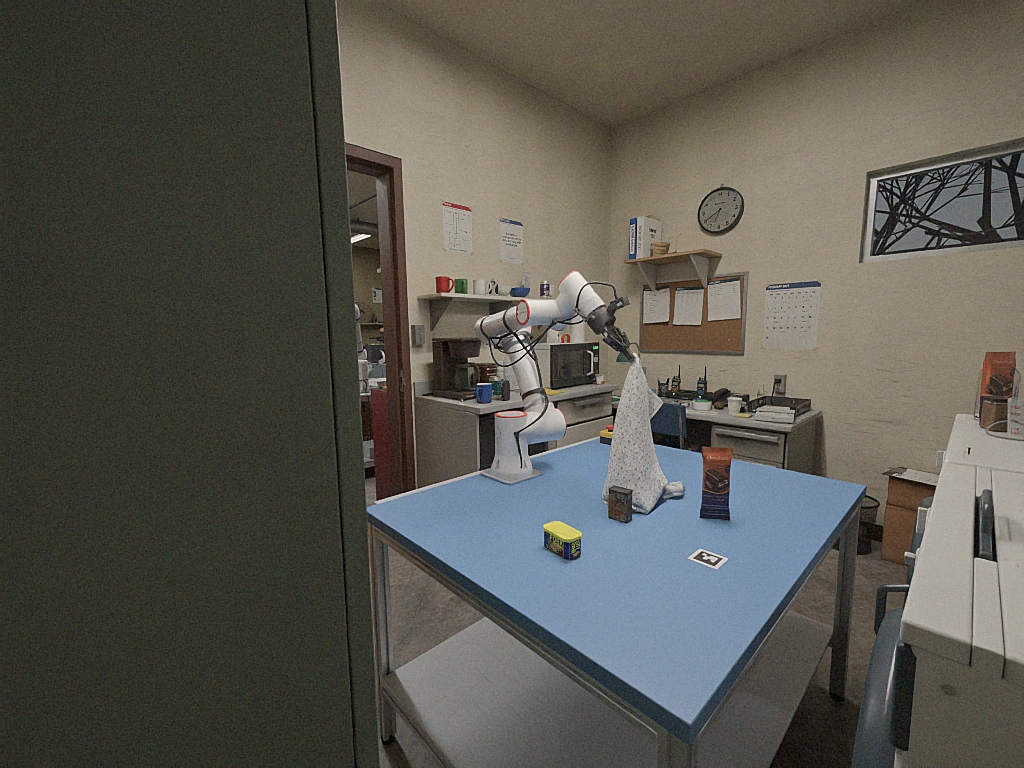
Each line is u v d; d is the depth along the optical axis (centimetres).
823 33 249.5
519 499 133.5
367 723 27.5
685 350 330.2
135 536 18.6
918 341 238.8
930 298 233.9
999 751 37.5
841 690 148.4
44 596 16.9
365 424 473.7
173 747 20.2
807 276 272.0
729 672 65.9
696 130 311.7
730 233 301.6
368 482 371.5
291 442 22.5
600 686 70.3
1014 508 65.5
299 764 24.2
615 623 76.7
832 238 261.4
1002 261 215.0
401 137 234.0
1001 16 209.0
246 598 21.7
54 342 16.5
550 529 102.1
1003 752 37.3
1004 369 116.9
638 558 98.3
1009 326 215.3
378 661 133.4
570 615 79.0
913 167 239.2
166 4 18.0
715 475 115.8
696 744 61.7
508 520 118.8
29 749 17.0
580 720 116.6
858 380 258.8
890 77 237.5
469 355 231.7
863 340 255.4
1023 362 213.3
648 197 342.1
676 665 67.1
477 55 262.6
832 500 130.0
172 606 19.7
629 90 303.2
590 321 128.2
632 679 64.5
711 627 75.5
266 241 21.0
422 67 239.3
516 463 149.7
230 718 21.7
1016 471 82.9
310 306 22.6
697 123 310.7
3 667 16.4
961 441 103.2
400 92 231.7
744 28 243.6
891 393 248.7
